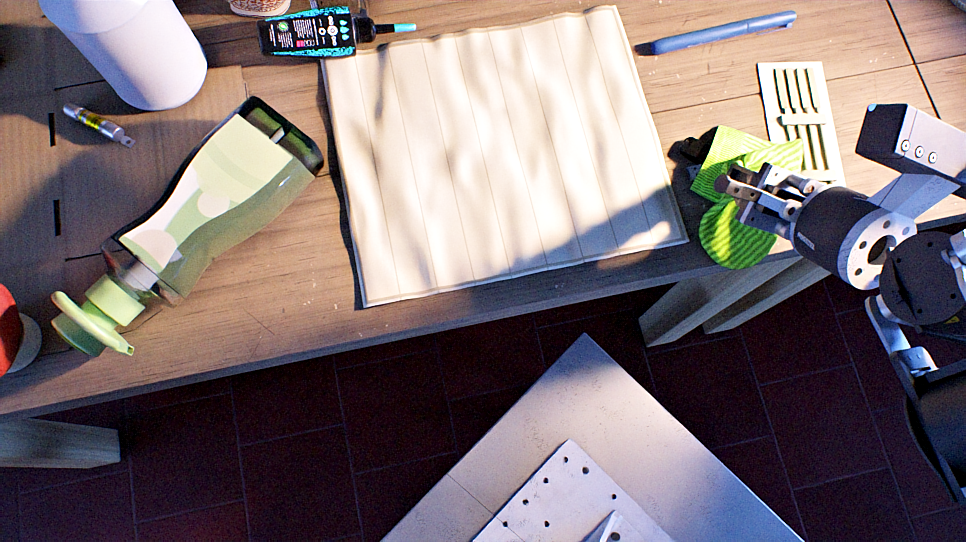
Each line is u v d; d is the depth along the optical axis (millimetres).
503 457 866
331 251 591
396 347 1376
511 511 839
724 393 1367
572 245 597
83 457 1179
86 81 626
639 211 602
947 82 650
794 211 486
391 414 1340
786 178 505
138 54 540
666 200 610
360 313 577
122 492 1290
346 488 1302
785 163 584
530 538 831
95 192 597
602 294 609
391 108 623
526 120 629
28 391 554
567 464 856
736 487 863
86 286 575
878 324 443
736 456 1334
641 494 858
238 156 557
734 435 1345
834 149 627
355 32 622
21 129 612
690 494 859
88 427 1215
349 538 1278
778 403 1364
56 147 608
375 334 573
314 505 1292
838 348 1397
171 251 530
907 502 1319
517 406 883
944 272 404
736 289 970
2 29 639
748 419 1354
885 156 410
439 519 844
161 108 608
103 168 604
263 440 1322
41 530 1269
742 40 657
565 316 1401
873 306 451
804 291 1427
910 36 663
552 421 879
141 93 584
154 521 1278
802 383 1376
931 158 414
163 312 573
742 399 1364
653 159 617
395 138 615
